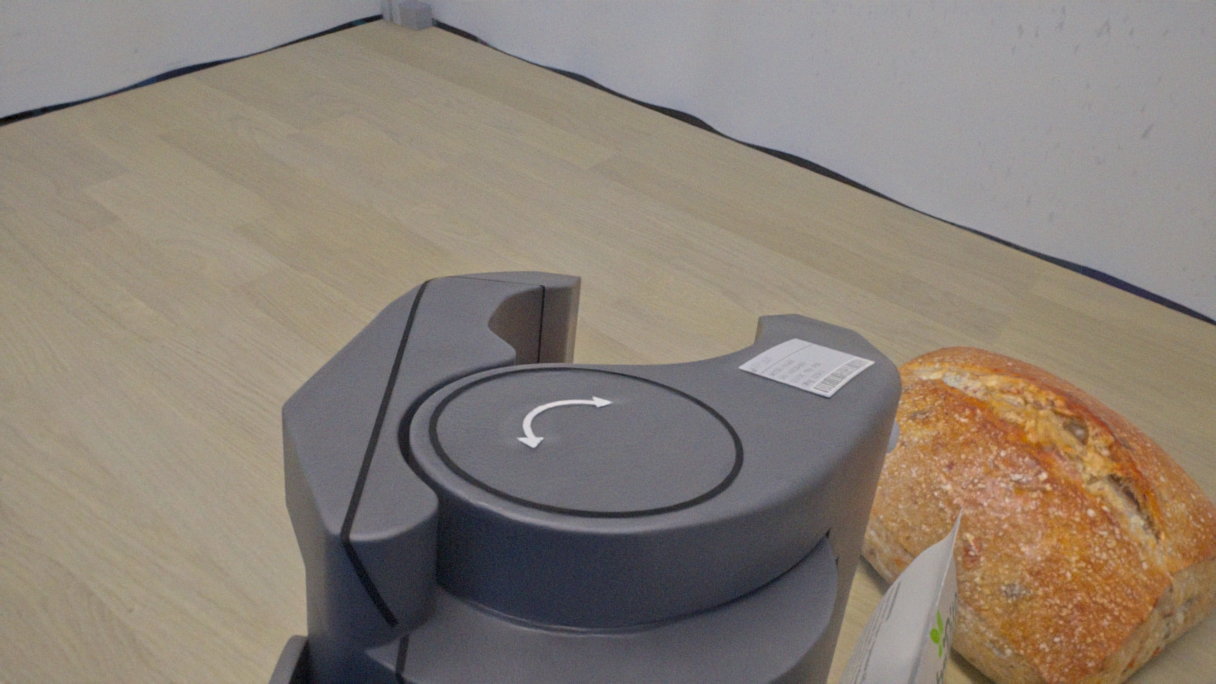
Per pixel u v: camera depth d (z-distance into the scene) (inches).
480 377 4.49
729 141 34.39
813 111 32.53
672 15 34.13
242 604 16.76
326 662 3.56
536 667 3.29
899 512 16.69
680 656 3.44
